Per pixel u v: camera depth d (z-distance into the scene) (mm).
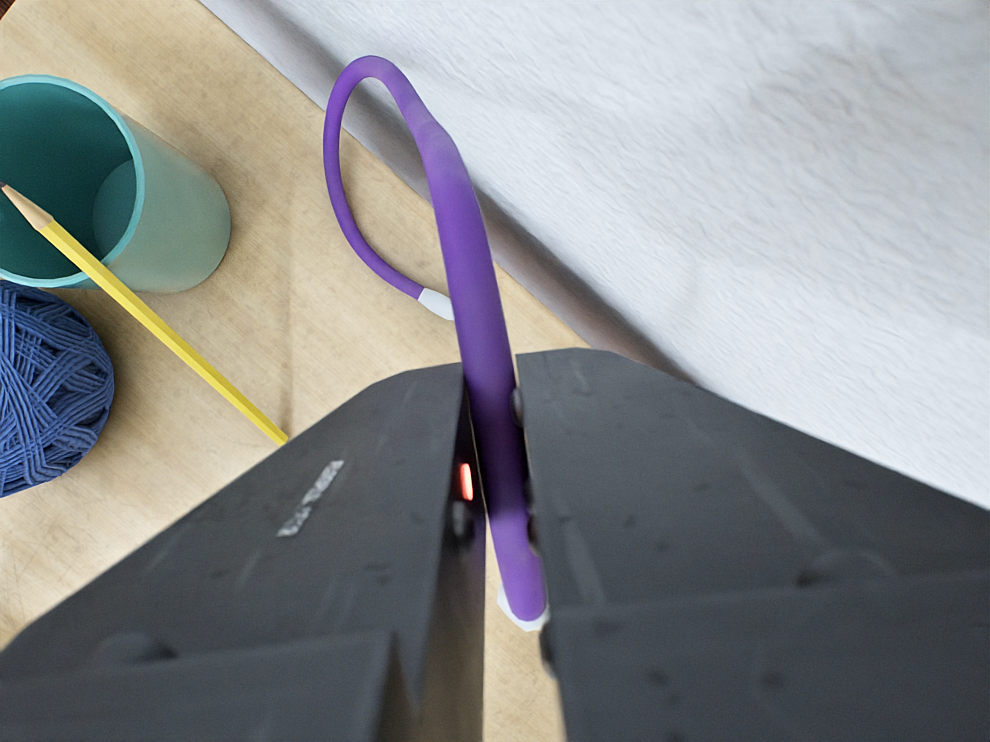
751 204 143
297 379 336
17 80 237
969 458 173
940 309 122
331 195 318
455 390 90
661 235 205
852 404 207
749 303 198
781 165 121
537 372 92
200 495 341
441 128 142
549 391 84
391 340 334
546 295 577
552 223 309
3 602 346
